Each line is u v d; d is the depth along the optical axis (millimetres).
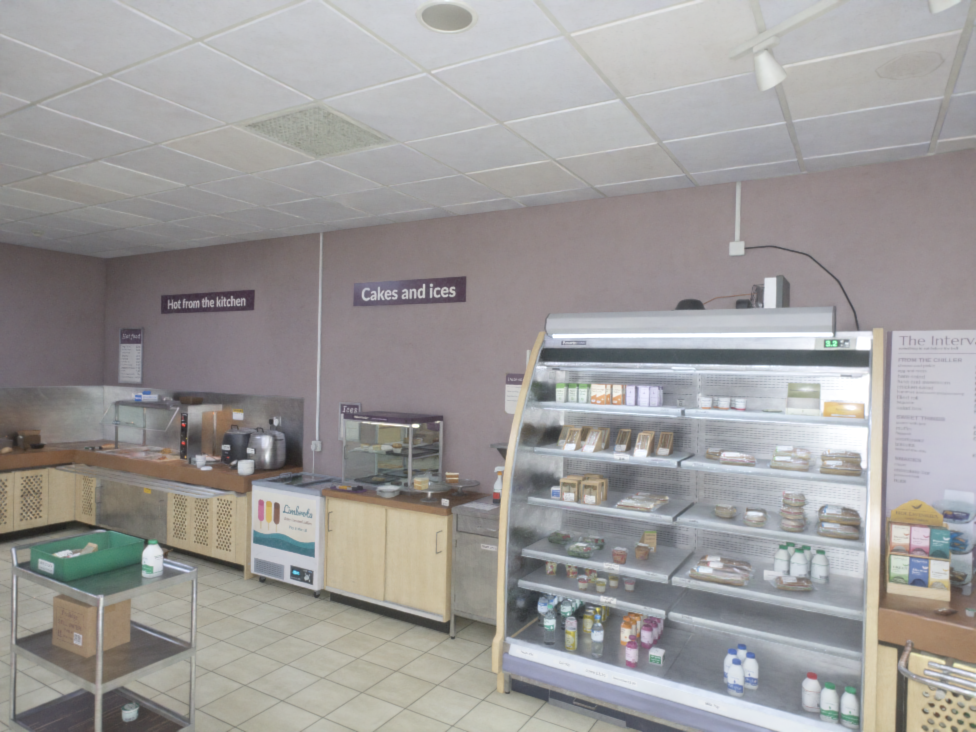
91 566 2846
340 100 2839
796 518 3070
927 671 2307
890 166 3484
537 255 4622
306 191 4361
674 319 3219
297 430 5863
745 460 3237
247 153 3594
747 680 3108
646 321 3291
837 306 3629
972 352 3240
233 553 5398
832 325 2854
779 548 3317
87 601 2570
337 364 5618
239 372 6285
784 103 2781
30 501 6665
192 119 3105
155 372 6998
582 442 3892
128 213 5169
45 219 5442
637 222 4244
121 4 2116
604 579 3499
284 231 5709
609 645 3558
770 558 3542
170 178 4125
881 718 2675
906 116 2877
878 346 2967
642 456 3500
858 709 2771
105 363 7506
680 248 4099
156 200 4705
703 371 3380
